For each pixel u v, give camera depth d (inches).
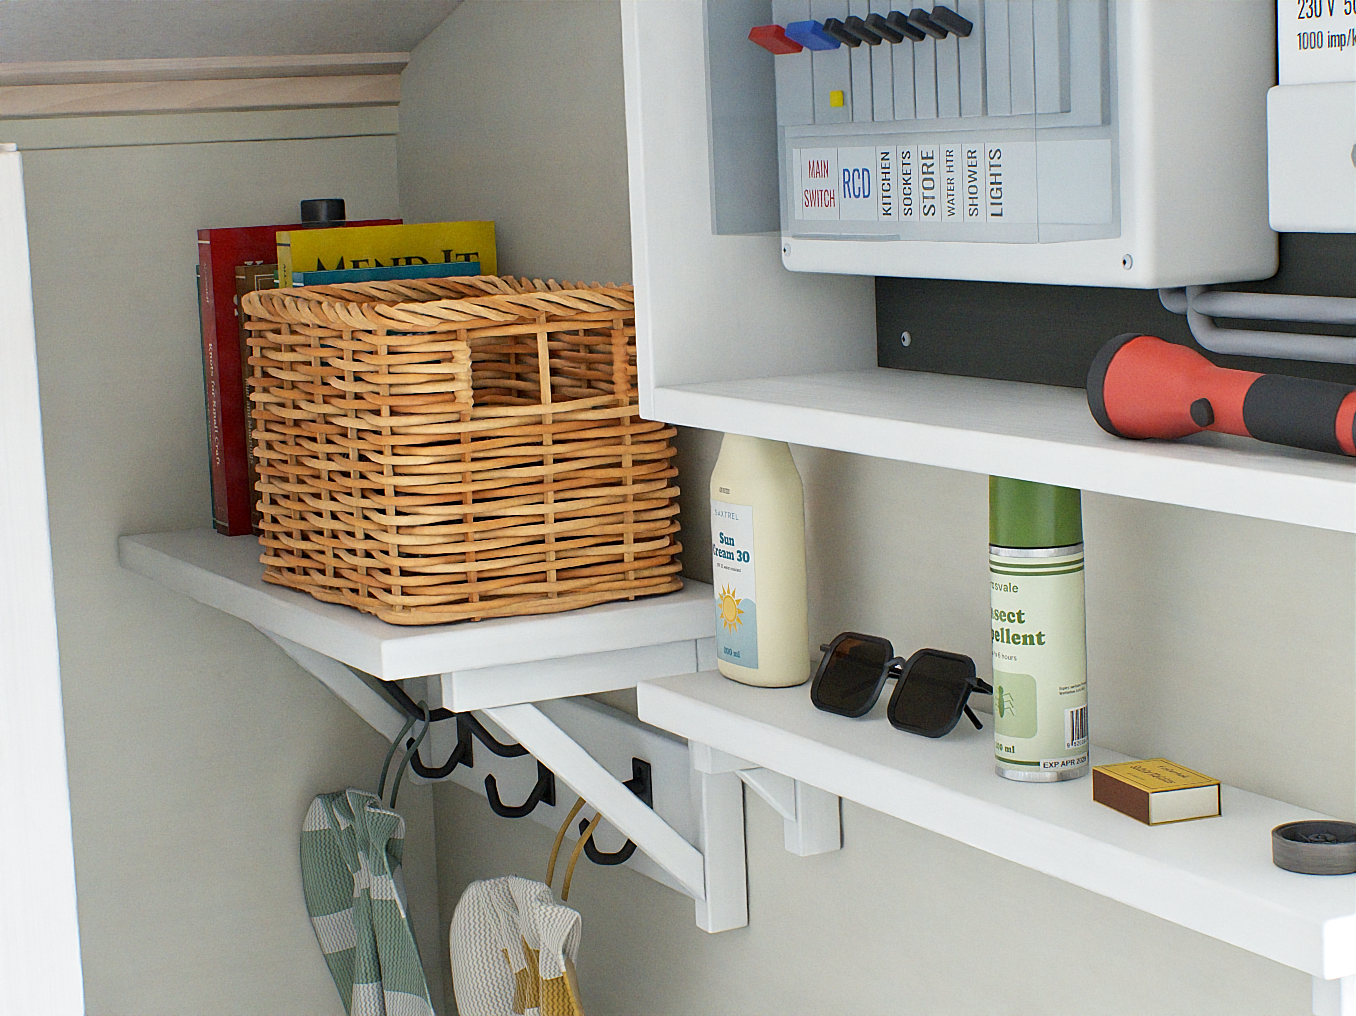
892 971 62.39
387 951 80.22
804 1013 66.35
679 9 56.80
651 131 56.78
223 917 84.38
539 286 71.84
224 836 84.14
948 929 60.04
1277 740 49.33
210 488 82.87
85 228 80.39
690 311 57.59
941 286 57.16
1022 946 57.47
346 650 64.48
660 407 57.09
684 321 57.55
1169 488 41.91
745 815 68.08
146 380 81.65
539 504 64.60
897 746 54.77
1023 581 50.81
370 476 64.54
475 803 83.96
